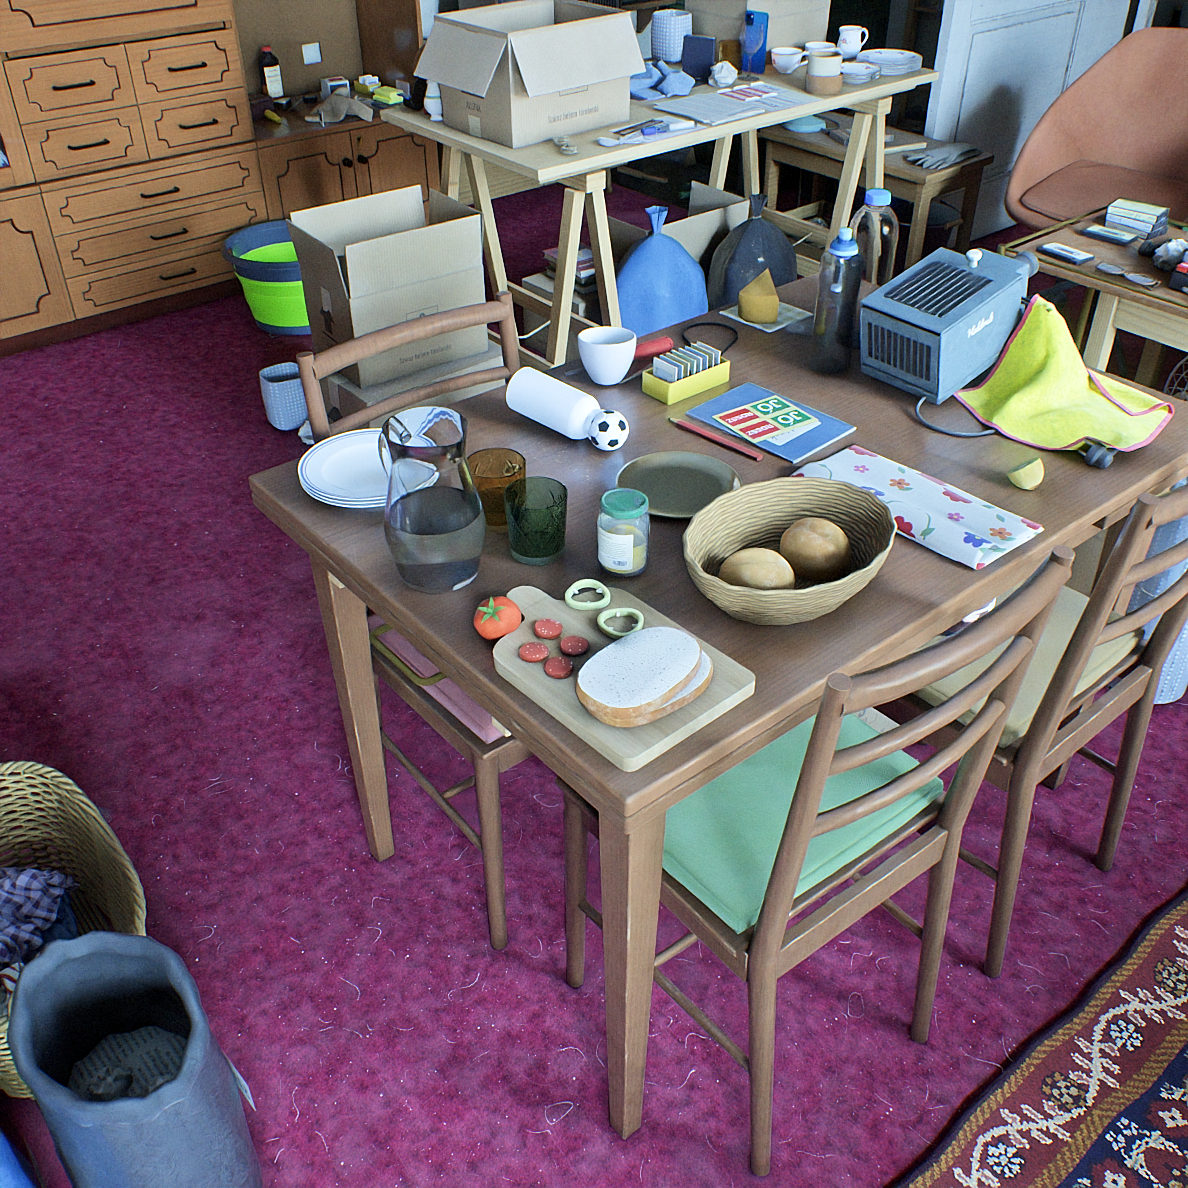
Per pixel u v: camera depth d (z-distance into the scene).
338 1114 1.681
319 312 2.908
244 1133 1.478
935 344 1.700
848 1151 1.635
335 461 1.622
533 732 1.232
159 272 3.850
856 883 1.470
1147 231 2.526
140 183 3.682
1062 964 1.880
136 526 2.921
